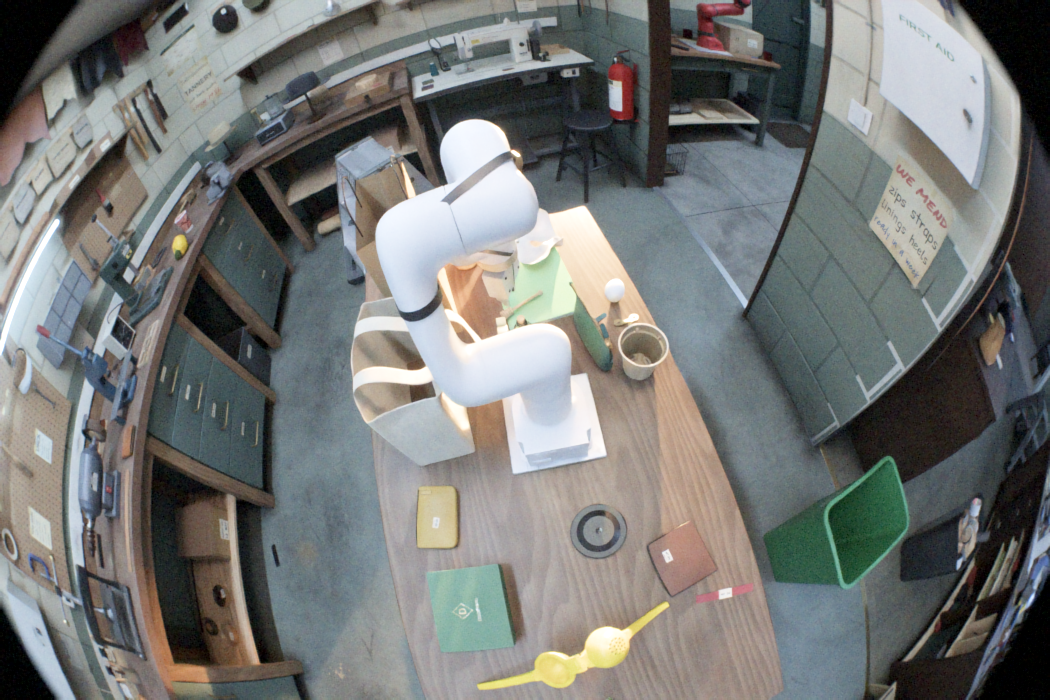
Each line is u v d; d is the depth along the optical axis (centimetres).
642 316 81.3
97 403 84.3
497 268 65.3
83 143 45.1
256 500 137.2
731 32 153.5
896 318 68.6
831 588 93.6
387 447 74.9
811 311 112.7
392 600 124.4
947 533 52.2
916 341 61.0
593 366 77.2
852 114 53.9
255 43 128.1
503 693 48.0
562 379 50.4
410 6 147.6
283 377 186.6
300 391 179.8
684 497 61.5
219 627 95.4
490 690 48.5
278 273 209.6
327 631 117.9
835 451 122.4
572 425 62.7
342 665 109.4
